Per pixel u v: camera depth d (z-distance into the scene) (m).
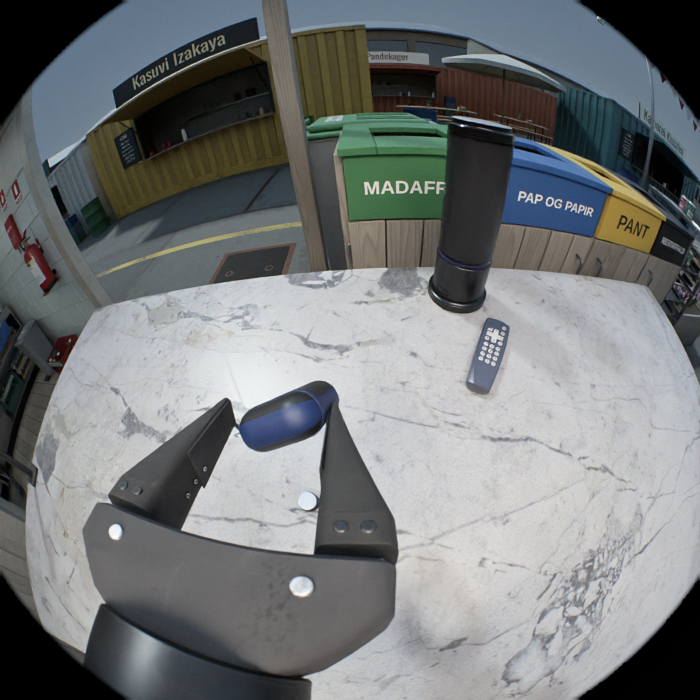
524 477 0.309
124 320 0.603
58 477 0.318
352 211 0.617
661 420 0.288
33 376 1.585
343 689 0.142
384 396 0.413
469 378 0.395
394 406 0.401
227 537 0.294
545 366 0.411
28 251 0.749
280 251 2.163
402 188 0.564
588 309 0.483
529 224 0.599
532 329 0.463
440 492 0.318
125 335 0.563
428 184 0.551
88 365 0.516
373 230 0.657
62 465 0.338
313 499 0.311
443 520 0.294
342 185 0.578
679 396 0.298
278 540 0.294
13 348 1.435
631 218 0.481
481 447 0.347
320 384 0.152
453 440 0.359
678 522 0.138
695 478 0.166
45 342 1.474
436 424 0.377
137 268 2.469
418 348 0.461
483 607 0.207
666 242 0.480
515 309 0.497
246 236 2.429
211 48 2.028
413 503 0.313
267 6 0.301
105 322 0.616
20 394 1.342
